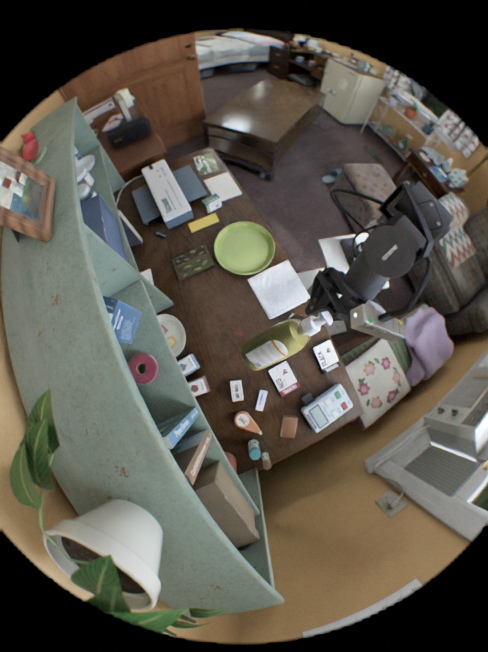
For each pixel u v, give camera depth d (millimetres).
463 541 190
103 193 533
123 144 800
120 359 226
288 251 1594
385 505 528
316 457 1092
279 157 1512
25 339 225
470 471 435
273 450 731
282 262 789
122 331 435
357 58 934
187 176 803
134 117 852
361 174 1243
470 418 526
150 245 802
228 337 768
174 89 1080
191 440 428
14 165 151
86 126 449
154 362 470
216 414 743
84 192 459
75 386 220
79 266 234
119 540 131
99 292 239
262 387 752
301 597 325
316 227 1617
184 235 806
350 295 296
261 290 780
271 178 1609
